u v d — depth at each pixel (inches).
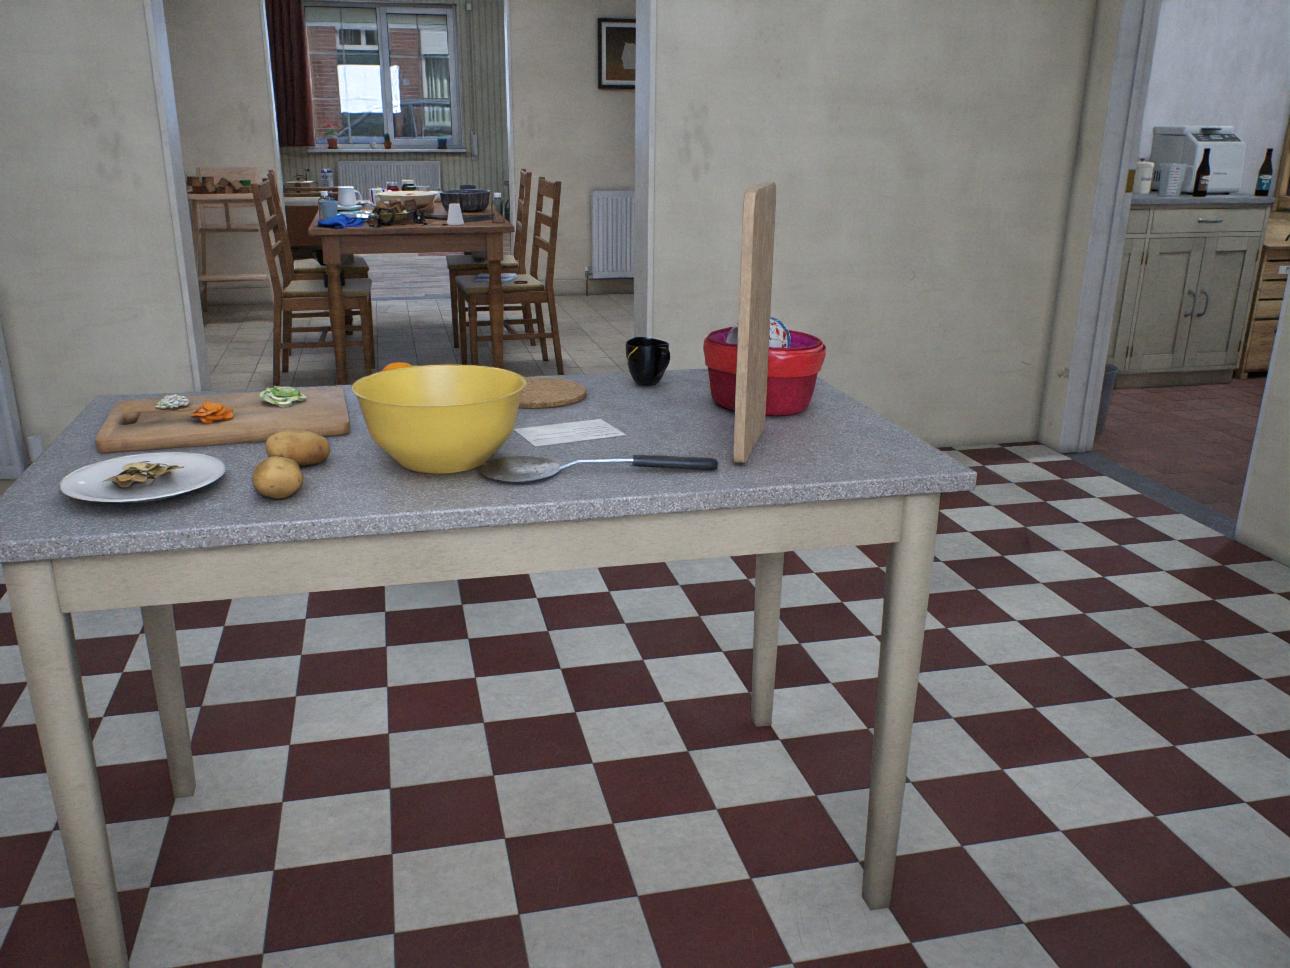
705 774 85.08
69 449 62.24
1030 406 170.26
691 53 141.05
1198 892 72.68
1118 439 174.02
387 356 227.89
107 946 58.71
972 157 154.56
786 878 73.60
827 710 94.33
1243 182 222.54
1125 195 154.64
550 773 85.05
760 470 59.61
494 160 465.65
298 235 350.66
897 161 152.21
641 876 73.68
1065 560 126.51
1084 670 101.49
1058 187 159.13
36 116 126.52
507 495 55.41
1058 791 83.31
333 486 56.51
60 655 52.70
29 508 53.07
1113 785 84.12
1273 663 103.08
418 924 69.17
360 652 103.74
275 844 76.57
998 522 138.10
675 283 150.63
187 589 53.54
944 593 117.55
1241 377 214.23
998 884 73.20
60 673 53.01
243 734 90.00
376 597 115.43
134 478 54.03
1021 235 160.29
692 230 148.73
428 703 94.93
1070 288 161.35
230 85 268.89
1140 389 205.89
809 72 145.34
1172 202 193.68
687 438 65.33
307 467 59.47
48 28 123.95
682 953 66.97
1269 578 122.06
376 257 379.65
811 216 151.96
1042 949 67.54
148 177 131.29
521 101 285.71
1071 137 157.02
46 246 131.20
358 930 68.62
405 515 52.94
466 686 97.80
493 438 57.60
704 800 81.86
